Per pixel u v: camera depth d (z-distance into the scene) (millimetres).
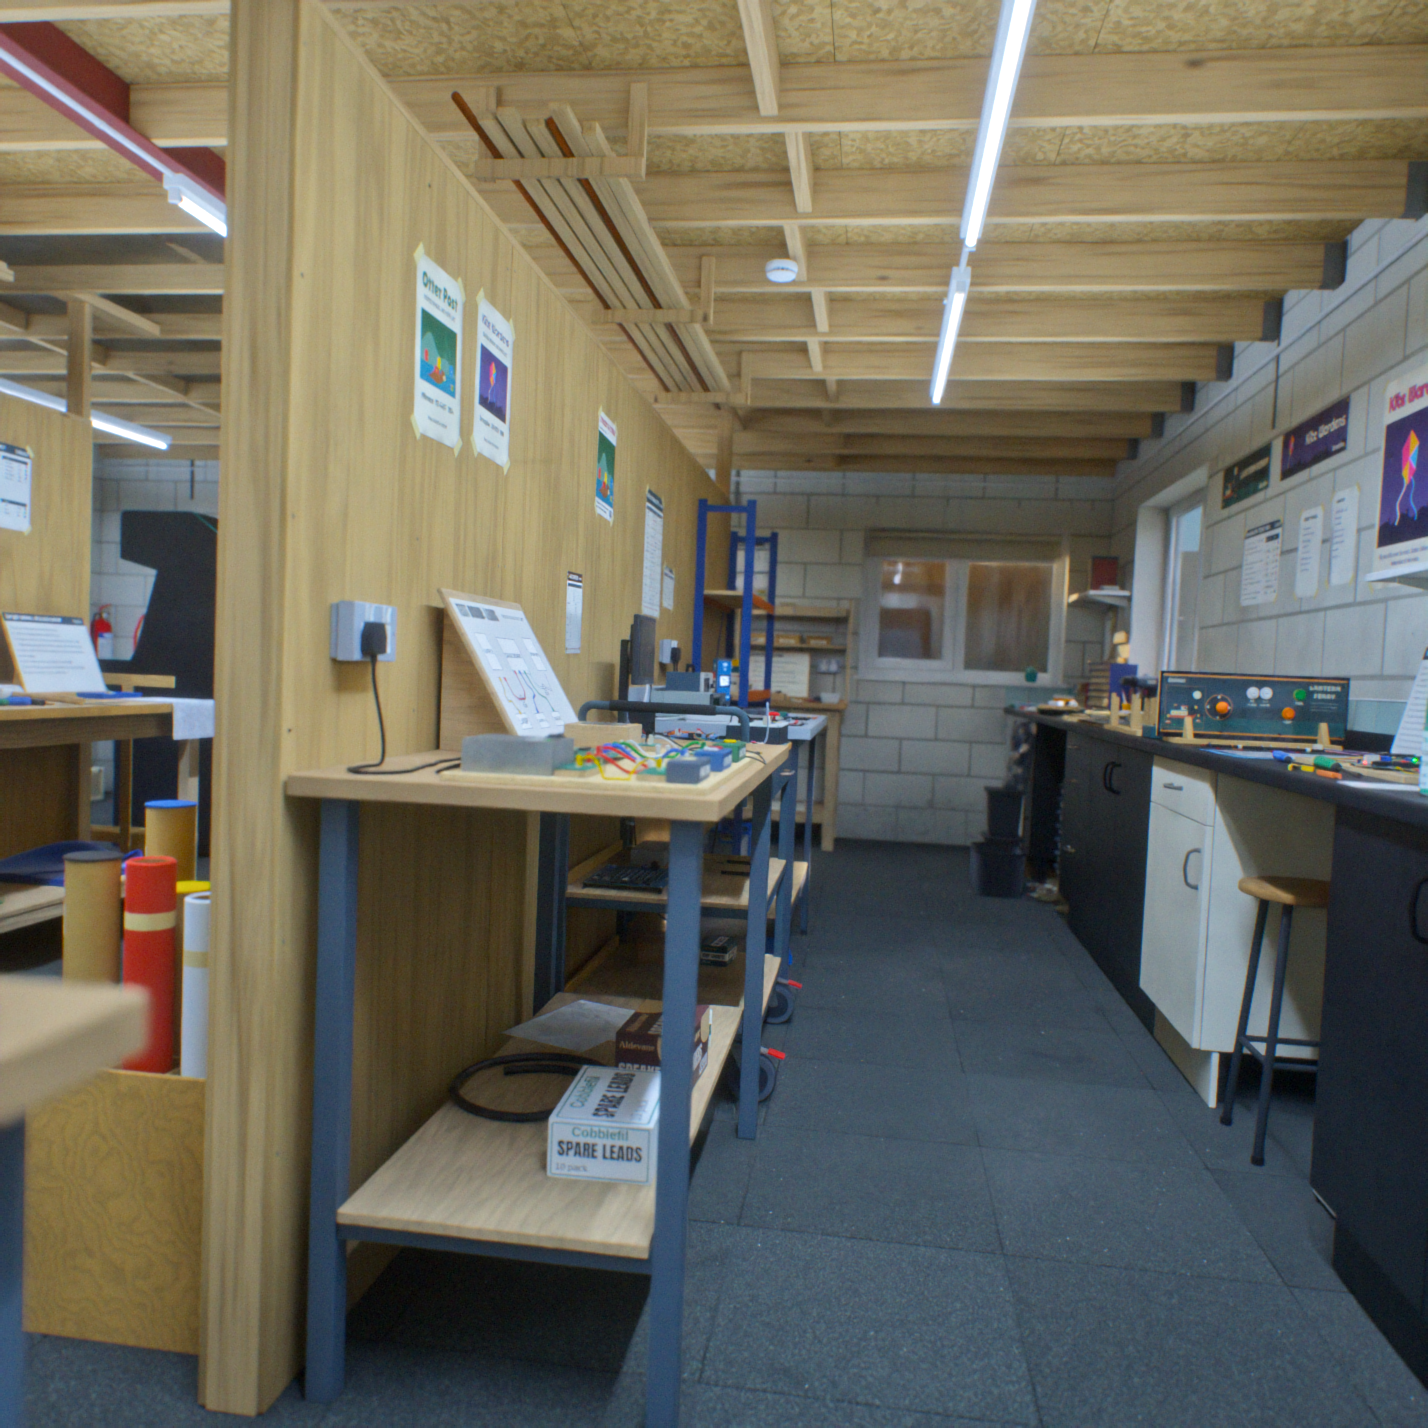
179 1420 1583
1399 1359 1856
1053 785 6062
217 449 8060
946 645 7622
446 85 2906
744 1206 2290
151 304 4793
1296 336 4055
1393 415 3282
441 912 2169
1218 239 3753
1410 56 2587
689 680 3978
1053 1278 2062
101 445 8184
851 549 7506
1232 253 3758
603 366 3185
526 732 2059
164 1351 1737
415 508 1956
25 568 4227
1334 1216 2324
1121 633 6714
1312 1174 2134
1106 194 3249
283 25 1509
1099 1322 1926
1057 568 7489
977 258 3873
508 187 3493
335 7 2371
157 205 3658
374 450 1789
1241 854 2904
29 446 4217
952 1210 2311
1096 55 2682
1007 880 5677
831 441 6871
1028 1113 2851
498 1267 2019
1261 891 2620
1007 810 6065
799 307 4545
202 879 5306
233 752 1561
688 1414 1643
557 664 2874
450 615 2004
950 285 3798
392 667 1895
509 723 1997
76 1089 1744
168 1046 1784
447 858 2186
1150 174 3230
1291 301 4181
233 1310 1595
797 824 7630
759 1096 2832
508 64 2846
